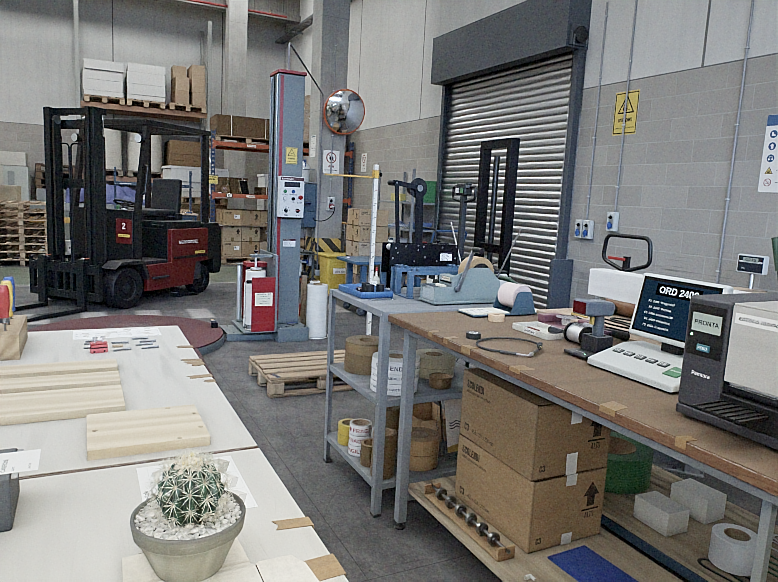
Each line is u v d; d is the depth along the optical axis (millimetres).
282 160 5624
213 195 10915
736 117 5003
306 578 771
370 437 2925
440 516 2326
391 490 2898
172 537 722
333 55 8417
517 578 1963
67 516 890
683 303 1716
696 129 5333
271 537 864
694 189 5364
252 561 805
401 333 6292
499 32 7317
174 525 734
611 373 1743
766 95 4779
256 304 5542
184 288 8421
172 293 7744
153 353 1785
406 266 2973
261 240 11893
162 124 7112
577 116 6547
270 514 926
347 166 12367
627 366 1713
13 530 847
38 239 10385
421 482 2599
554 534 2144
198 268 8017
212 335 5462
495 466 2249
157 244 7461
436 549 2426
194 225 7849
